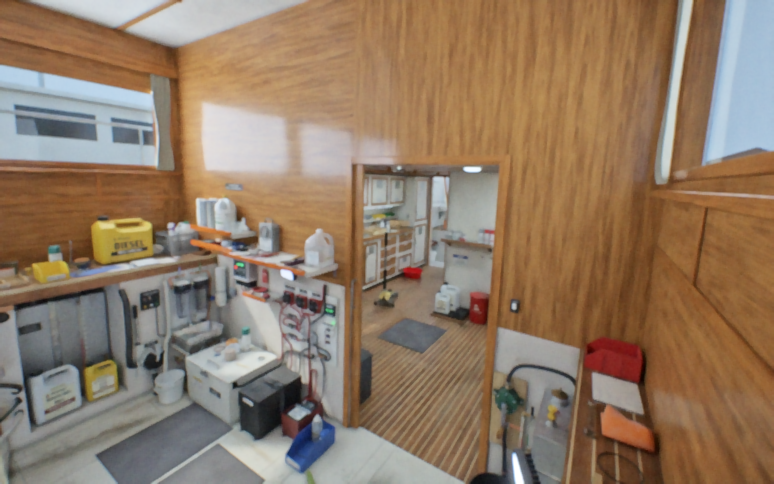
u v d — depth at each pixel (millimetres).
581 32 1437
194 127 3141
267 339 2867
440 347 3667
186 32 2818
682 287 889
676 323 942
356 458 2188
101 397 2562
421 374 3146
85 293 2646
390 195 6151
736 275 584
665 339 1049
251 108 2669
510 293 1713
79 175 2718
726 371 579
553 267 1591
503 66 1619
